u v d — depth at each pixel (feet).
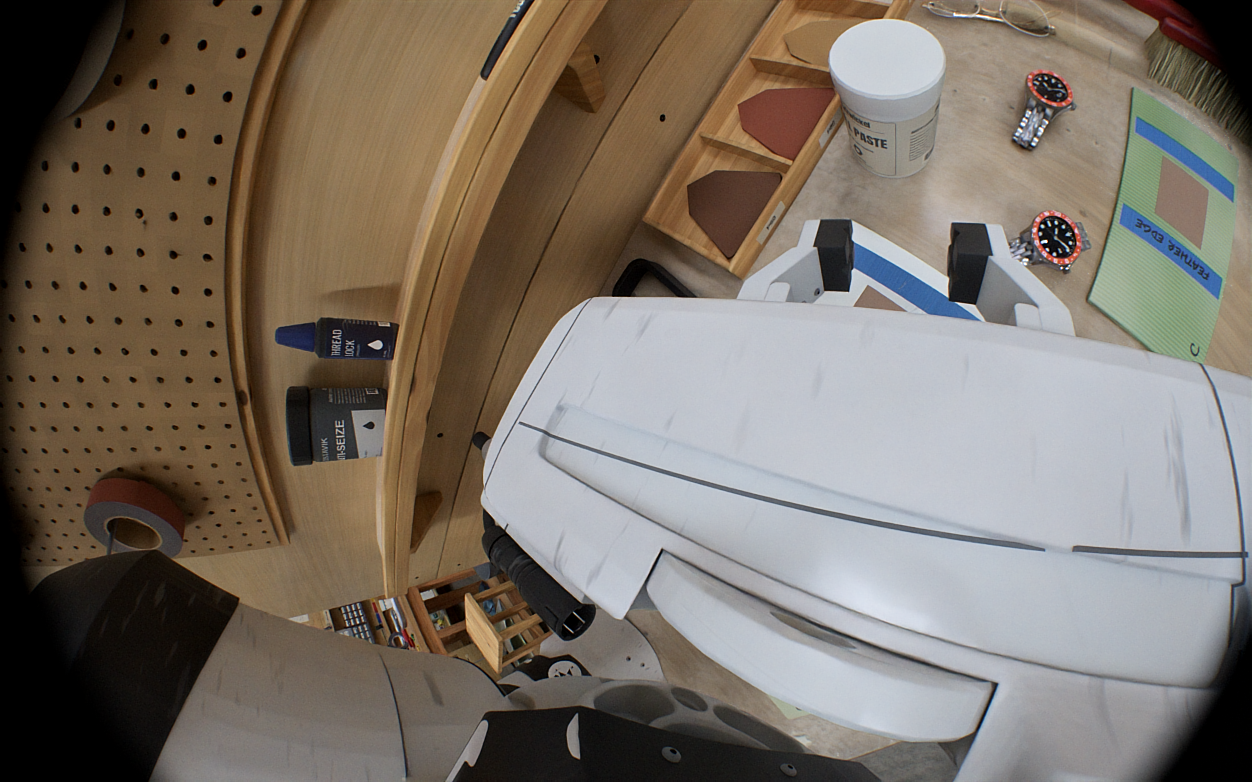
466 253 0.581
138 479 0.310
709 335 0.242
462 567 2.089
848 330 0.186
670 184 1.010
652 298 0.307
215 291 0.387
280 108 0.336
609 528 0.192
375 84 0.445
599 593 0.172
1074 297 0.411
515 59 0.395
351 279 0.682
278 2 0.177
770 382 0.196
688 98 0.964
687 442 0.202
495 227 0.886
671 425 0.215
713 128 0.947
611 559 0.178
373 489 1.133
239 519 0.641
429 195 0.676
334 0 0.265
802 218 0.836
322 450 0.647
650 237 1.160
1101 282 0.353
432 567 1.817
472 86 0.585
